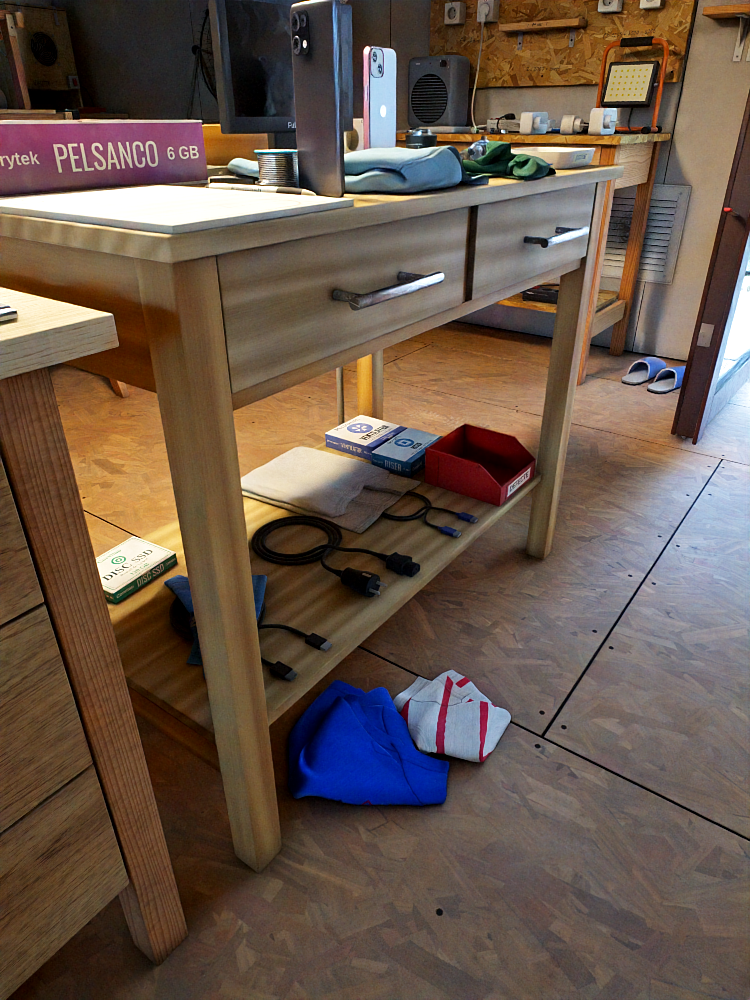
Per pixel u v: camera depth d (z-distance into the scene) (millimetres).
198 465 577
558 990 746
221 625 663
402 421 2141
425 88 2610
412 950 782
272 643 940
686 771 995
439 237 776
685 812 936
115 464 1880
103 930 802
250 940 792
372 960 773
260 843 840
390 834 909
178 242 472
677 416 1975
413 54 2788
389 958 775
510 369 2579
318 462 1406
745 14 2075
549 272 1075
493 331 3036
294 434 2055
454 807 944
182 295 511
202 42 3377
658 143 2352
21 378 445
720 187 2352
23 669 505
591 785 974
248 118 936
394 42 2815
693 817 930
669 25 2235
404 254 730
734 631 1265
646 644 1234
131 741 626
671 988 747
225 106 907
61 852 589
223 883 851
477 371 2560
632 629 1271
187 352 530
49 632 514
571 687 1142
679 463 1878
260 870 860
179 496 614
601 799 954
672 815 932
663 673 1170
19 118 1797
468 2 2565
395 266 723
